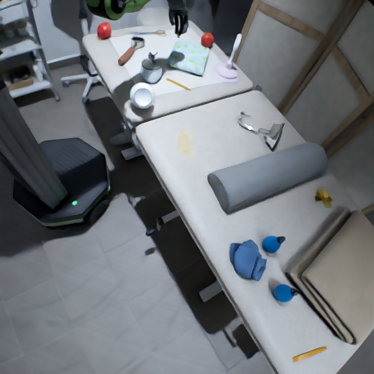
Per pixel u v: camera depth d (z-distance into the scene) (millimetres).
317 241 757
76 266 1247
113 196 1470
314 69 1146
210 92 1035
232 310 1288
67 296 1171
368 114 859
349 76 921
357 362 1242
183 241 1419
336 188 914
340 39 960
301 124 1281
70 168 1232
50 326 1090
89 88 1851
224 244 723
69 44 1795
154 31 1194
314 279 628
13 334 1033
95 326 1133
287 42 1142
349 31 898
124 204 1459
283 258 737
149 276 1294
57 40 1710
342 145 1010
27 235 1267
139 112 908
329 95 1059
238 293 668
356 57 880
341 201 889
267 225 780
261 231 766
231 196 725
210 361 1150
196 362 1137
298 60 1182
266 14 1089
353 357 1255
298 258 733
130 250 1340
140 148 920
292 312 663
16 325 1055
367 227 745
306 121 1237
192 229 748
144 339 1147
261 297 669
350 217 775
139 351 1117
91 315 1153
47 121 1637
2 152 703
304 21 1020
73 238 1311
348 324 585
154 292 1261
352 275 652
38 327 1075
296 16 1022
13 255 1204
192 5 2049
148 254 1348
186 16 851
